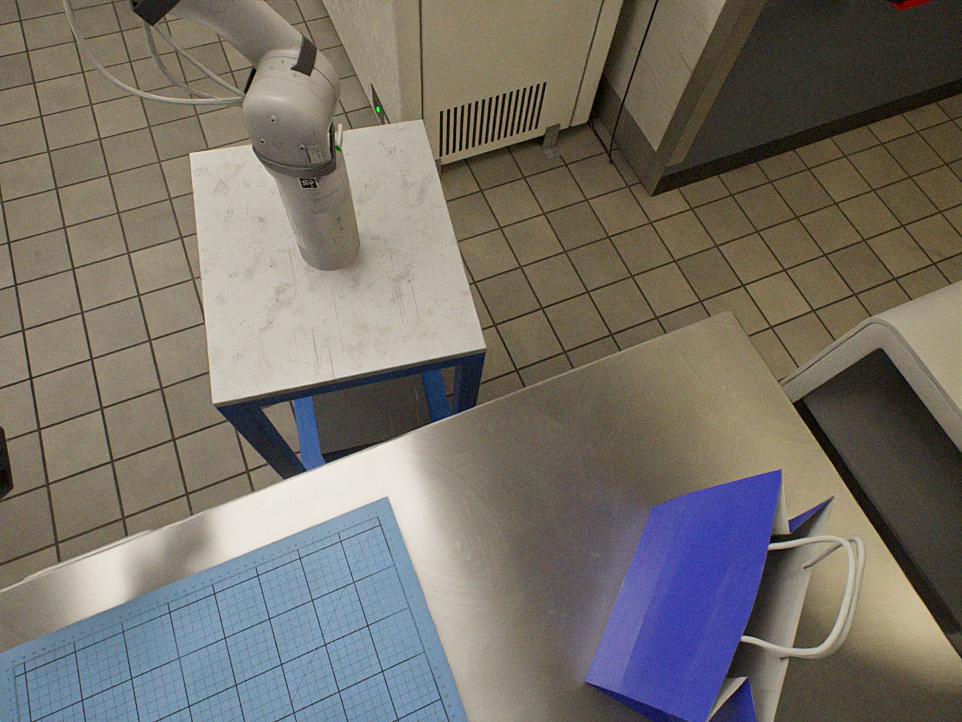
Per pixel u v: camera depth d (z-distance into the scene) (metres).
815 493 0.833
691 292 1.977
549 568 0.776
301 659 0.718
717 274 2.009
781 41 1.664
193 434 1.712
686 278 1.997
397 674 0.717
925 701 0.739
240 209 1.001
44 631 0.722
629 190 2.130
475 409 0.856
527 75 1.851
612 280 1.980
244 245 0.975
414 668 0.720
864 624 0.770
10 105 2.139
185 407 1.741
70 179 2.030
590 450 0.841
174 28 2.325
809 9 1.596
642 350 0.906
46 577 0.745
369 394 1.520
